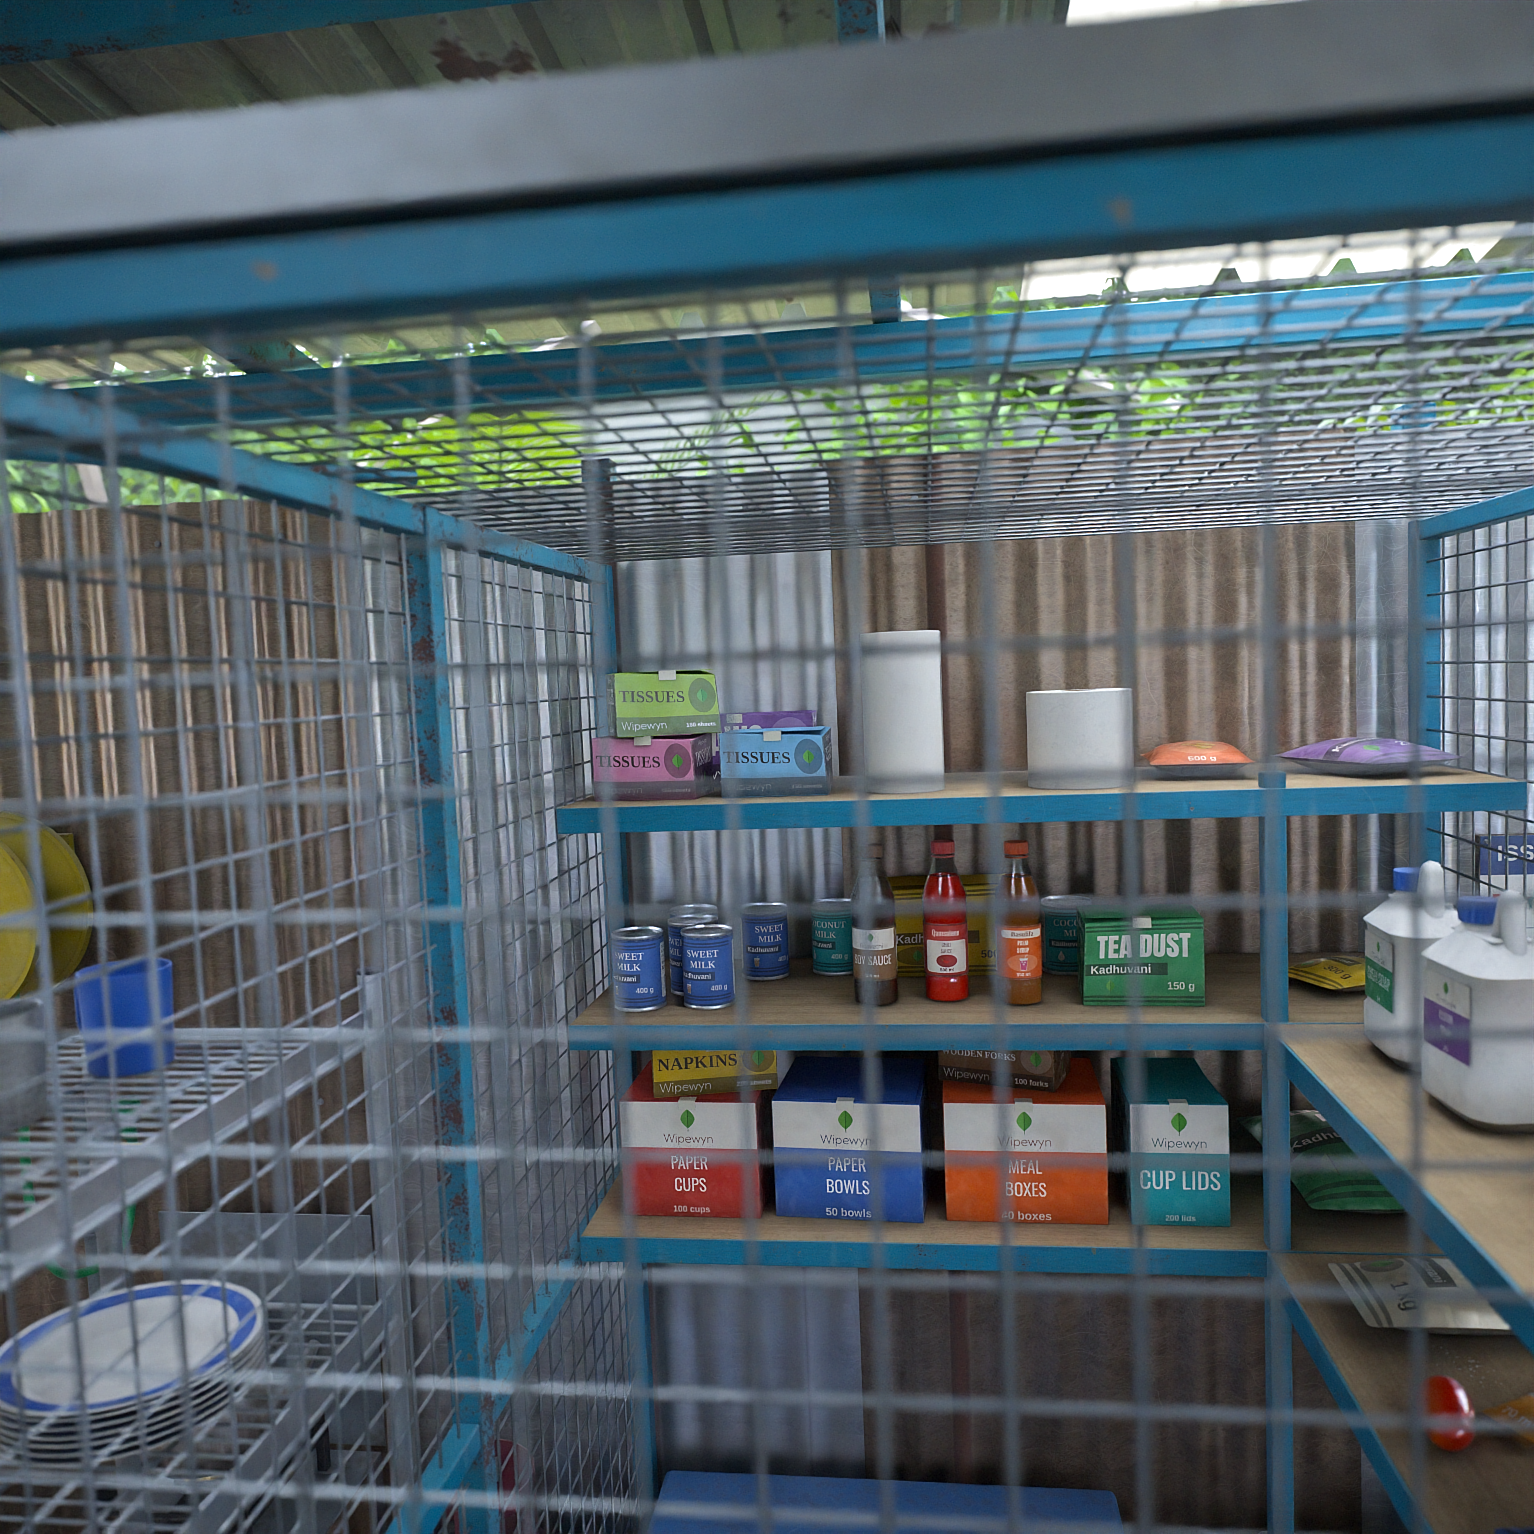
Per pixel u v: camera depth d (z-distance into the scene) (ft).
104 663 7.131
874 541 6.532
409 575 4.215
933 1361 6.830
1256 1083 6.471
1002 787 5.599
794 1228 5.624
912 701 5.470
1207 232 1.417
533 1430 7.205
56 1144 1.733
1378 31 1.347
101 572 7.084
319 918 1.667
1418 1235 1.495
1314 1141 5.702
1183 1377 6.657
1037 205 1.429
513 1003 7.004
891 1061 6.198
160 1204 7.369
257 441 3.085
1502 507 5.125
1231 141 1.430
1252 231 1.420
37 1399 3.426
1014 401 2.993
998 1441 6.819
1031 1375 6.778
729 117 1.445
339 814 7.049
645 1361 6.879
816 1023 5.425
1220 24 1.367
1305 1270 5.045
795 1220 5.706
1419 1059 1.481
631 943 5.713
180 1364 1.733
